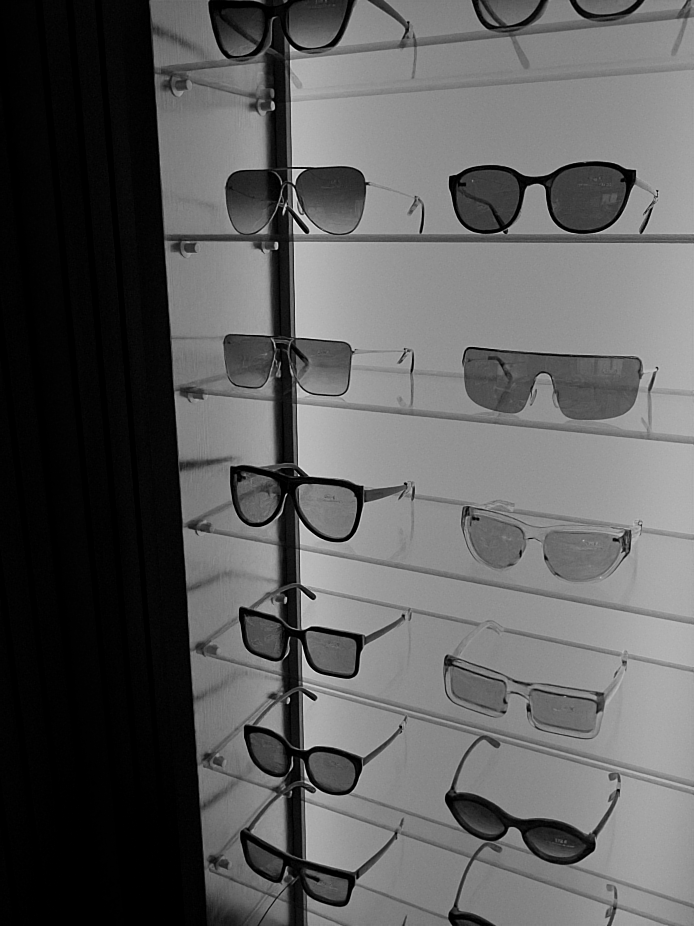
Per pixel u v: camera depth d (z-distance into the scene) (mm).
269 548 920
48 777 1209
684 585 768
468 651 890
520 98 726
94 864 1350
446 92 753
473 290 788
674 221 695
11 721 1127
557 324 760
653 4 663
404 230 804
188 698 822
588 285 739
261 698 945
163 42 666
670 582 773
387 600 920
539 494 809
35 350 1118
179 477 756
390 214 806
